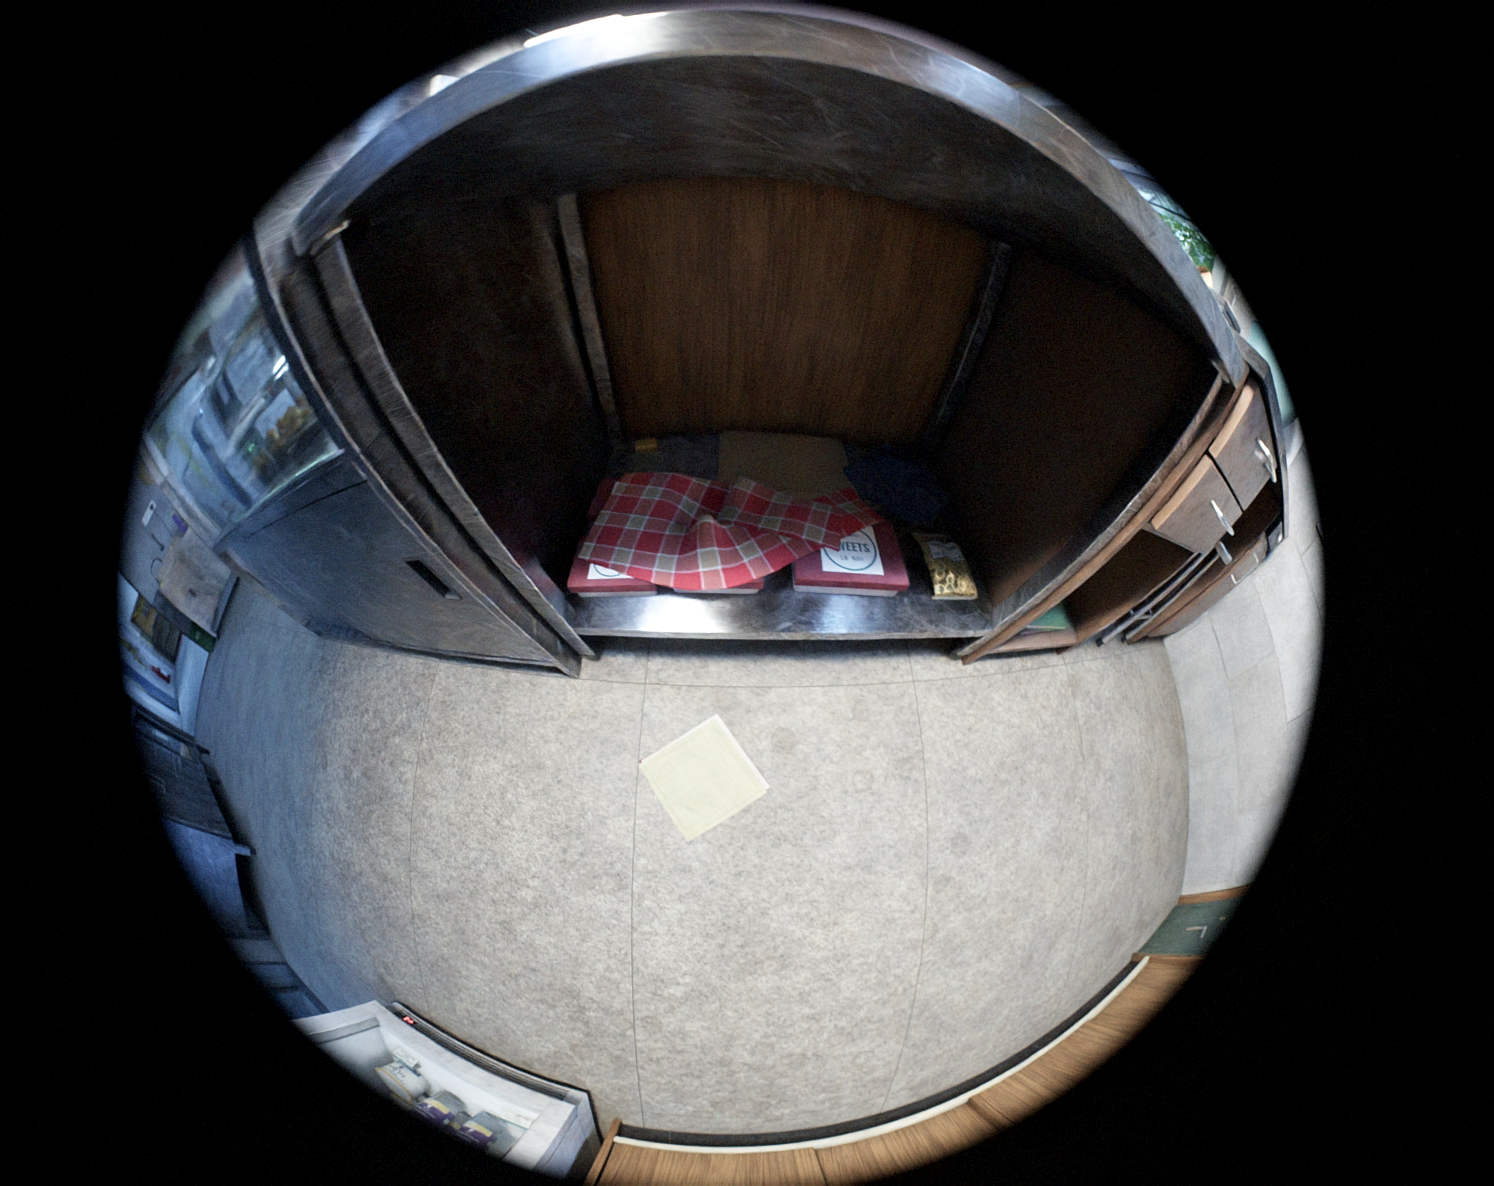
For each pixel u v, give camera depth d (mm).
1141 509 222
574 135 74
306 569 329
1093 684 642
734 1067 243
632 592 592
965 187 109
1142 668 635
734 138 122
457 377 276
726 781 605
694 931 452
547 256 355
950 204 189
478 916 413
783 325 591
